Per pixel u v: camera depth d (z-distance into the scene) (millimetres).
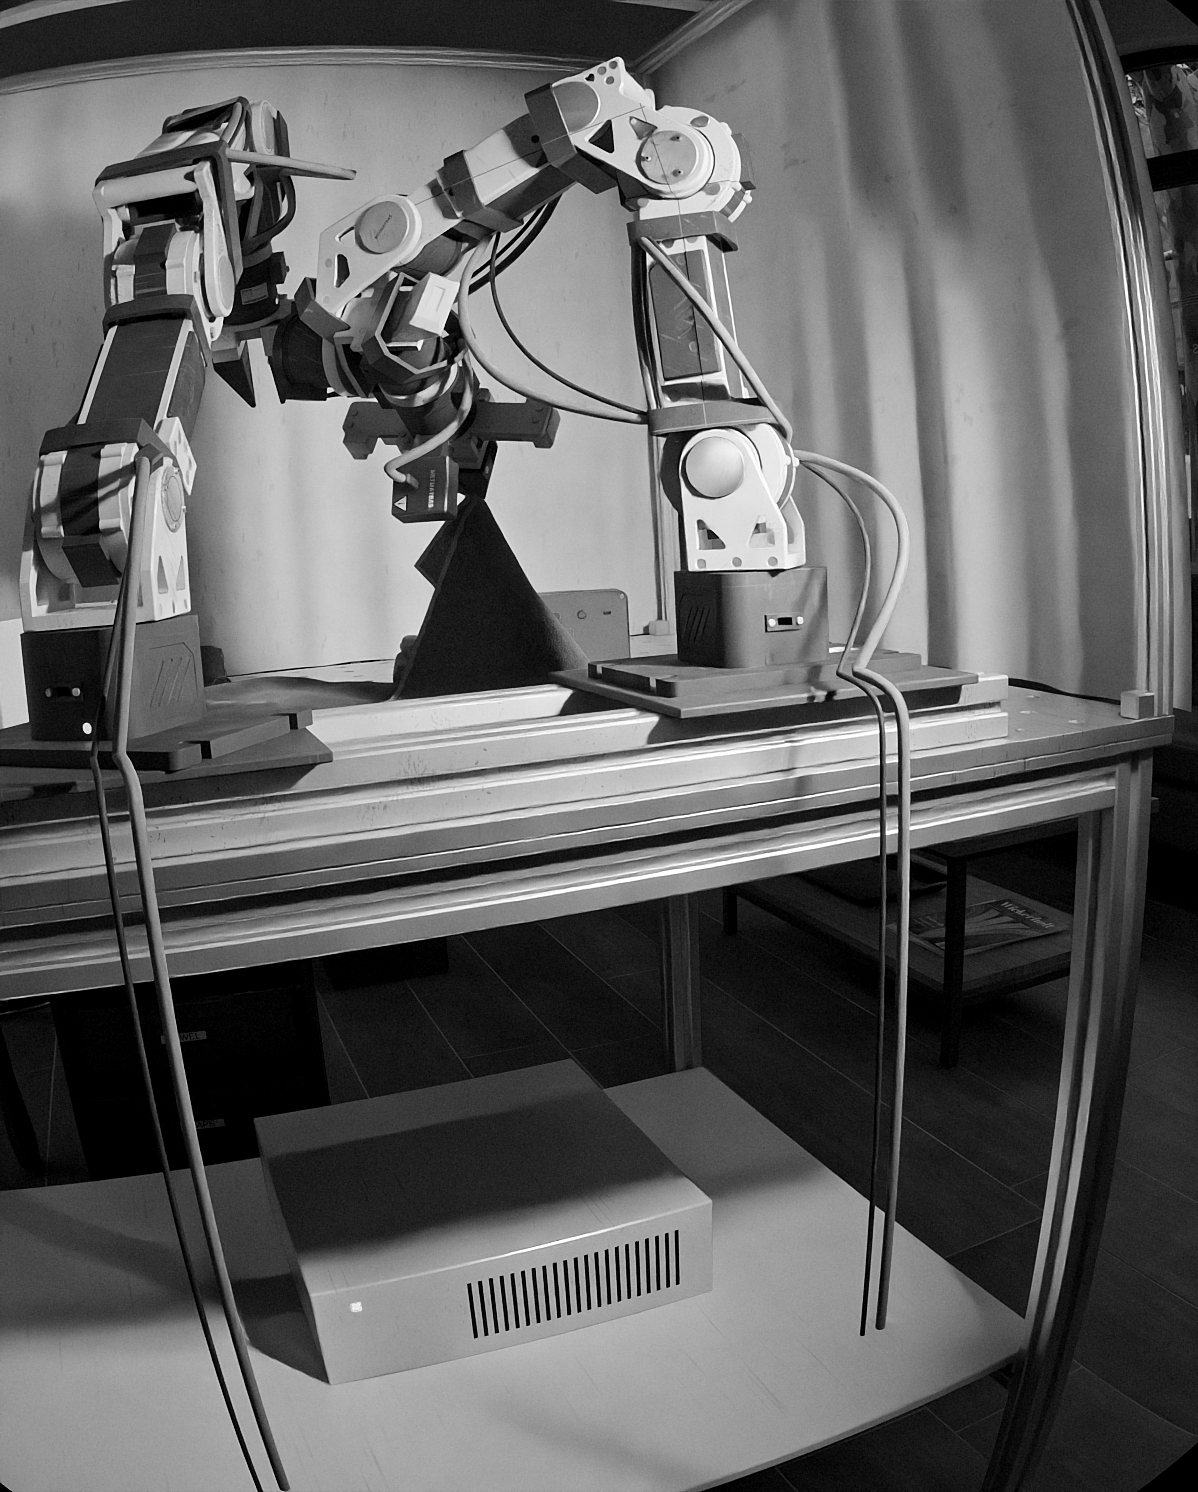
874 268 1077
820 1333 1007
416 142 1357
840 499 1203
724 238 720
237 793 584
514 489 1470
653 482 1531
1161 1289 1279
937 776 723
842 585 1218
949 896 1968
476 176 740
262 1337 1032
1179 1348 1140
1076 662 907
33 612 599
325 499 1385
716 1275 1119
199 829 580
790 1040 2193
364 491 1400
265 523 1368
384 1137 1228
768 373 1304
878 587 1138
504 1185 1123
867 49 1026
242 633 1367
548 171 742
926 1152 1740
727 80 1273
